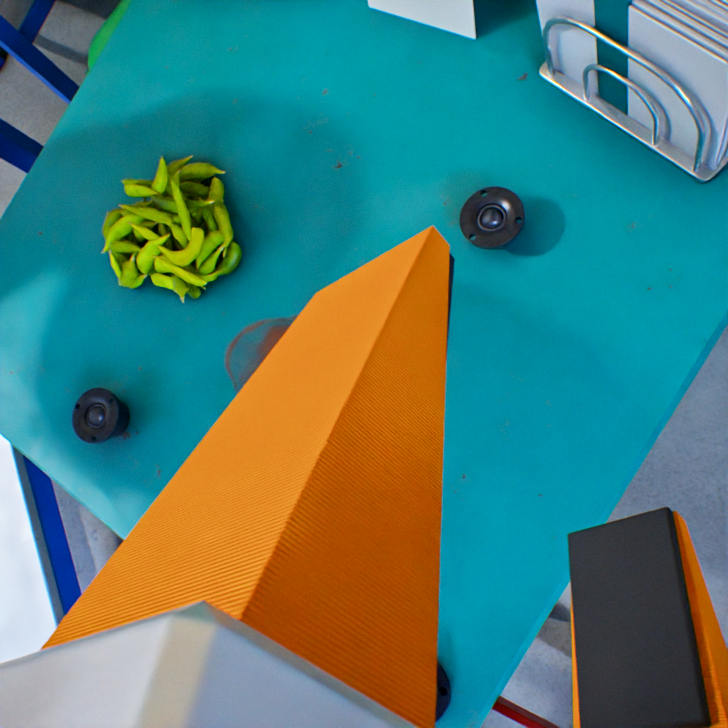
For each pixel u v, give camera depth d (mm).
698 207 494
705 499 1106
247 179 619
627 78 466
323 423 54
